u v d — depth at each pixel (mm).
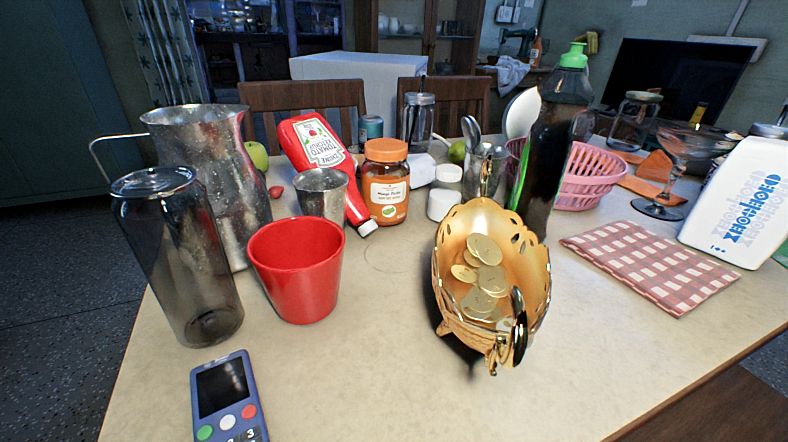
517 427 260
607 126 2175
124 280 1426
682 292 391
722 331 352
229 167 353
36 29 1445
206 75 4384
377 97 1578
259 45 4858
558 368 307
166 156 329
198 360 301
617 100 2242
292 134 456
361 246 465
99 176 1838
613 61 2427
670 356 323
